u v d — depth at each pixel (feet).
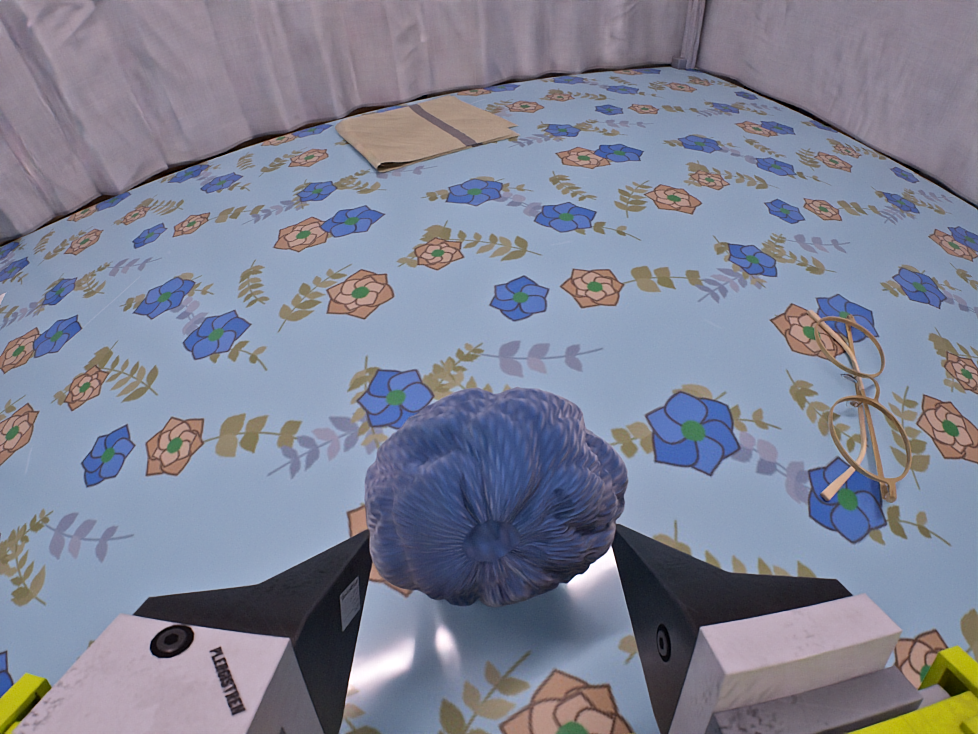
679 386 0.749
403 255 1.020
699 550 0.564
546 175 1.259
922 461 0.615
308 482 0.654
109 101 1.266
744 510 0.596
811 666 0.197
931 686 0.198
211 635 0.216
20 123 1.126
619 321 0.856
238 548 0.581
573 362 0.793
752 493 0.612
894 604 0.478
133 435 0.712
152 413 0.745
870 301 0.882
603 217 1.101
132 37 1.166
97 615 0.499
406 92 1.771
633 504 0.616
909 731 0.166
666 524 0.593
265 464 0.674
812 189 1.232
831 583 0.255
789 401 0.716
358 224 1.124
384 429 0.715
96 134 1.283
